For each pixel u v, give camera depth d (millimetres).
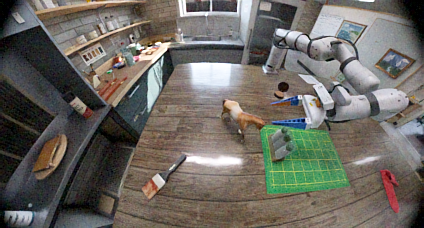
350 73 205
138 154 392
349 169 307
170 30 1531
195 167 368
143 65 909
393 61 653
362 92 182
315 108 239
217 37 1536
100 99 523
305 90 659
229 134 448
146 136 444
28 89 264
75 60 595
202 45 1265
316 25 2081
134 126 878
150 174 347
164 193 311
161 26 1464
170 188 322
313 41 299
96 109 554
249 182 331
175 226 251
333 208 235
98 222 524
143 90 977
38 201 196
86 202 679
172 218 265
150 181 322
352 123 466
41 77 323
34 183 234
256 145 414
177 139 436
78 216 469
